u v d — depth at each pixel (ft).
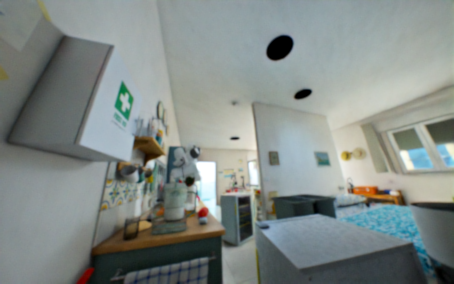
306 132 10.024
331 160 10.053
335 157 10.338
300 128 9.925
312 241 1.577
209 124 12.423
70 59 1.106
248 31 4.617
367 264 1.190
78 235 1.437
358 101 9.424
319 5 3.873
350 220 4.873
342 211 6.183
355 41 5.008
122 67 1.477
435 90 8.261
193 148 3.710
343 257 1.202
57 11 1.067
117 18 1.931
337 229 1.855
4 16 0.754
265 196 7.249
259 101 9.124
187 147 4.287
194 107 9.454
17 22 0.817
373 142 11.295
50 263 1.119
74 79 1.070
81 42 1.185
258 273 2.210
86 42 1.202
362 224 4.396
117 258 1.715
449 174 7.745
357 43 5.089
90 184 1.623
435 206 1.597
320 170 9.299
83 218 1.512
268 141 8.489
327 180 9.240
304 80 7.198
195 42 4.916
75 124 0.978
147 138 2.447
